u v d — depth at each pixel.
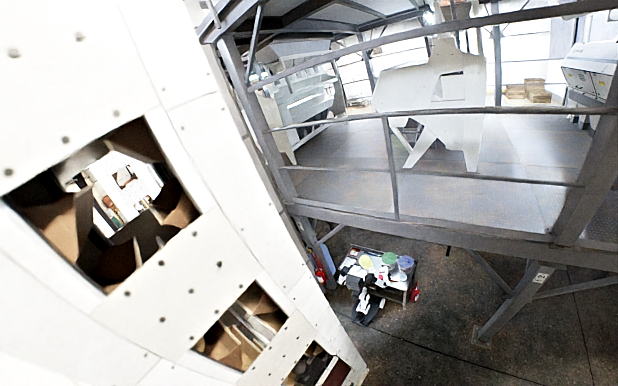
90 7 0.237
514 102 9.361
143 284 0.416
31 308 0.207
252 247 0.703
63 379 1.714
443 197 1.937
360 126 4.910
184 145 0.489
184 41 0.429
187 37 0.432
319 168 2.128
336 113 5.454
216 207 0.586
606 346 1.159
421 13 3.120
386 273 2.792
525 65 8.996
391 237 4.810
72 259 0.331
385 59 15.357
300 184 3.249
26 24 0.164
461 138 1.955
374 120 5.022
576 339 1.434
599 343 1.231
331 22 3.243
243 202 0.661
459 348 2.244
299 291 0.938
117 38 0.302
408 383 2.132
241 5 1.429
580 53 1.436
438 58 1.618
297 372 0.993
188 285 0.519
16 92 0.180
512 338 1.952
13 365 1.206
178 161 0.486
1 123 0.169
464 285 3.069
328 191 2.805
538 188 1.444
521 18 0.562
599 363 1.093
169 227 0.953
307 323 1.025
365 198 2.402
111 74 0.314
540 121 2.407
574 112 0.596
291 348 0.934
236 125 2.208
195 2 3.043
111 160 2.543
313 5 2.001
